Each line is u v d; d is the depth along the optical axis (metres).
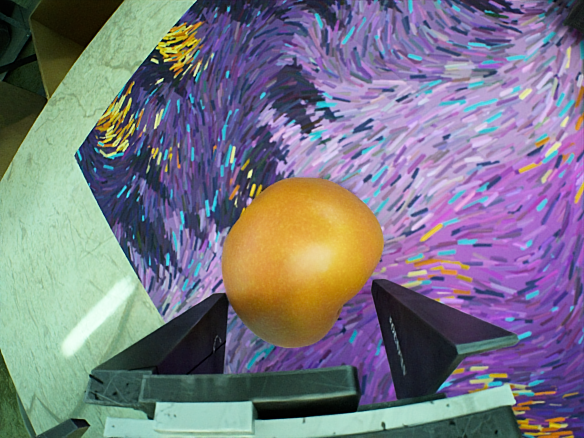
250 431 0.065
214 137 0.251
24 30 1.820
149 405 0.071
